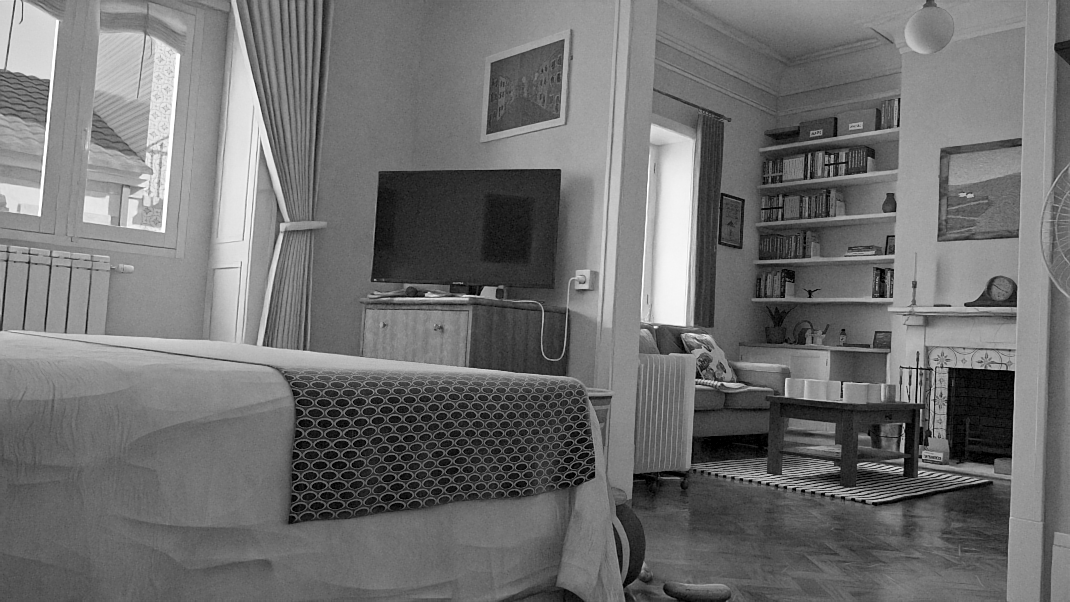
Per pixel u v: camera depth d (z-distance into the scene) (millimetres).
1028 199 2316
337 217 4316
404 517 1227
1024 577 2242
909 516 3496
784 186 6851
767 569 2464
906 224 5921
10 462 888
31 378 923
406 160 4607
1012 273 5388
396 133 4561
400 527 1223
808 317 6855
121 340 2128
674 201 6492
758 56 6784
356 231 4393
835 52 6638
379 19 4483
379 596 1195
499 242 3657
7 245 3738
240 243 4074
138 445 972
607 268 3465
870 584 2364
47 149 3839
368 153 4441
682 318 6346
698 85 6452
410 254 3798
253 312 3986
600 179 3557
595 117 3609
